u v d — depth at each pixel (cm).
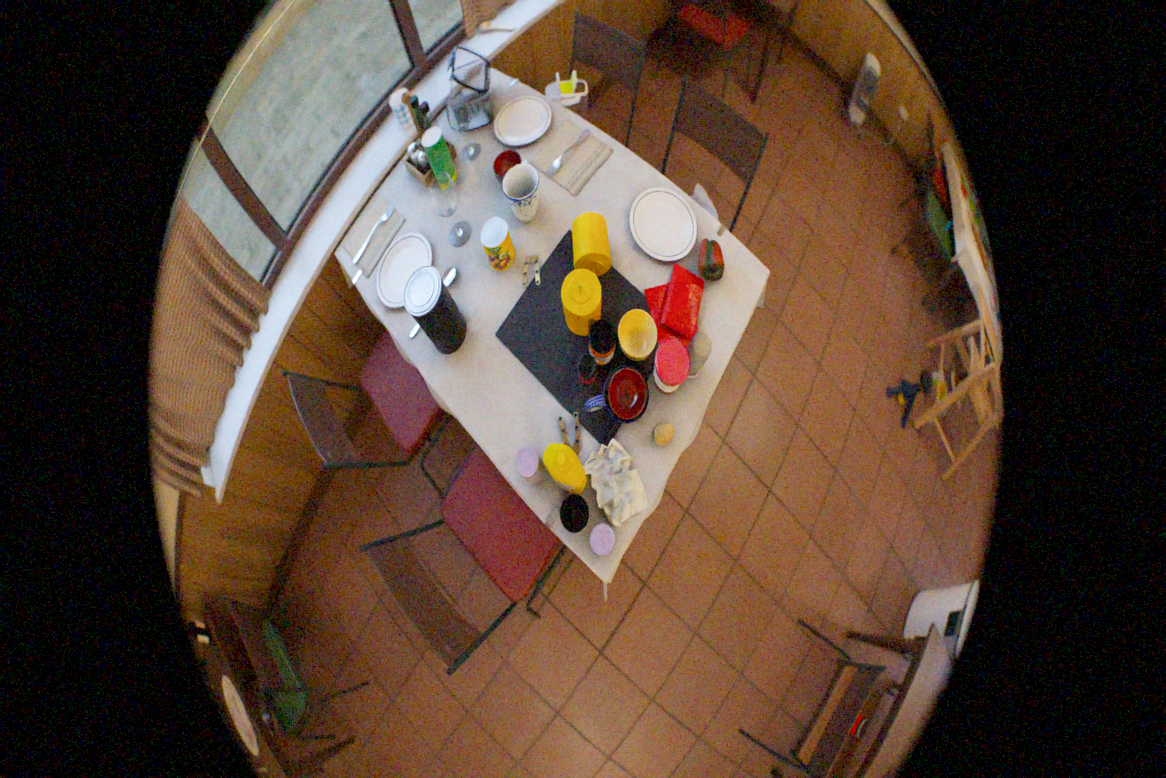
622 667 150.9
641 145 204.9
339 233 112.7
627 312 94.3
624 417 90.7
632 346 99.0
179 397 62.0
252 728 74.1
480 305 104.9
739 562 157.0
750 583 154.6
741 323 100.0
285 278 110.7
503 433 97.3
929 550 143.7
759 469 165.0
